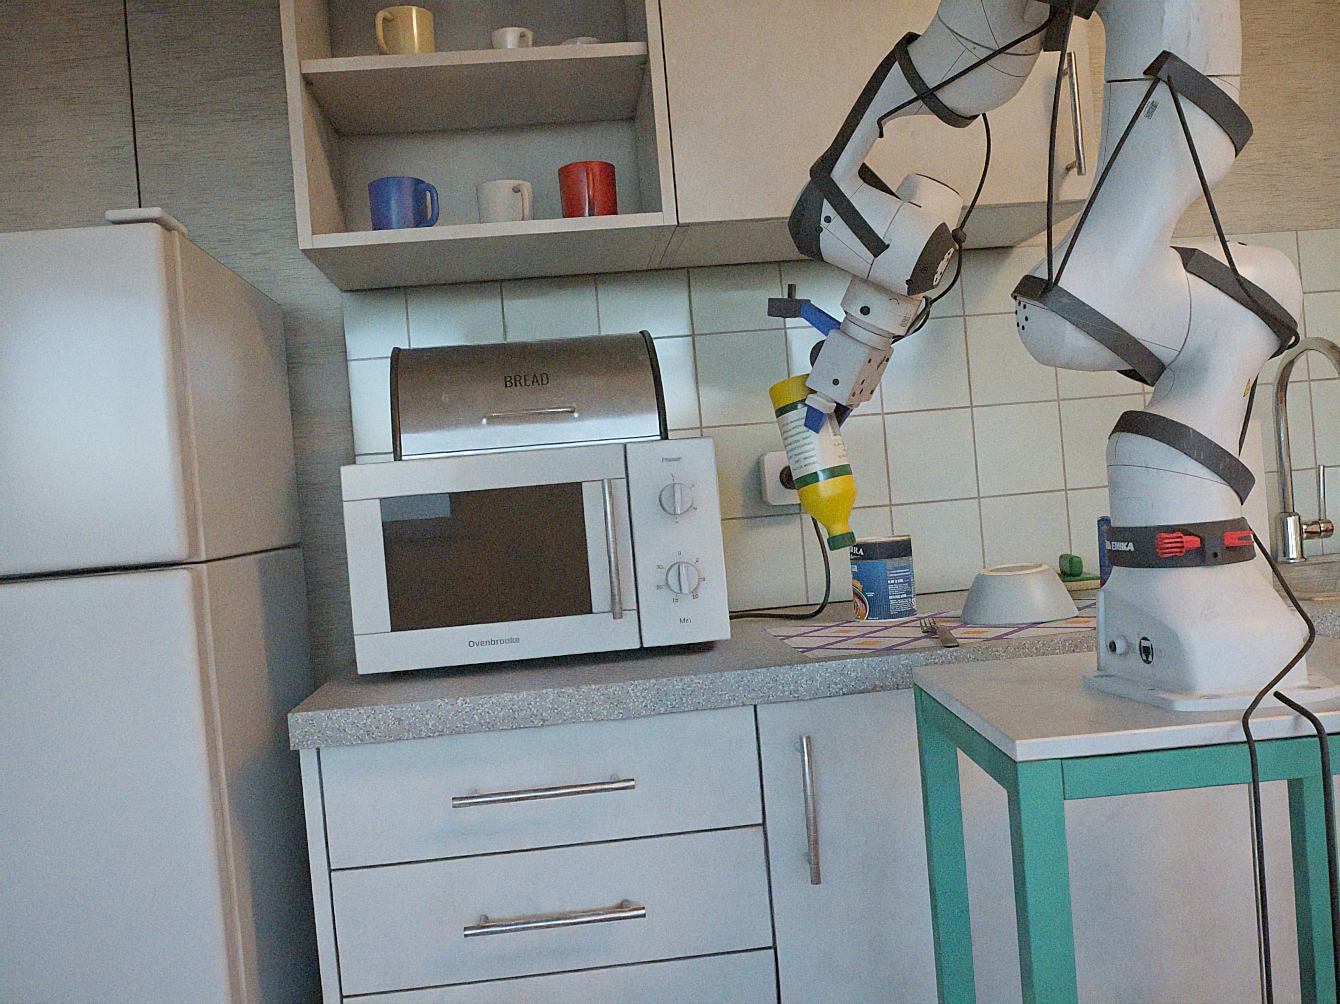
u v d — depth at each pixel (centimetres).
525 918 138.4
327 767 136.3
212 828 130.1
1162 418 105.1
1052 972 90.6
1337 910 87.7
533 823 138.5
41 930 127.8
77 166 189.5
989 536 202.7
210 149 191.4
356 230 190.4
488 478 150.2
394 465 149.1
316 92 169.3
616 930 139.4
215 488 142.4
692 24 165.1
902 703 142.4
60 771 128.0
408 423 160.0
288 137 192.5
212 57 191.4
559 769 138.7
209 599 136.2
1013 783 91.6
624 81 176.0
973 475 202.4
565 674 144.6
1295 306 106.0
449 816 137.6
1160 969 145.5
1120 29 101.2
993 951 143.5
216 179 191.5
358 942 136.6
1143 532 105.6
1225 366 104.5
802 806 141.4
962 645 140.9
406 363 165.6
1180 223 206.4
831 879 141.7
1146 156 101.3
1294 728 90.5
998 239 195.4
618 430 163.0
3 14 188.4
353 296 193.0
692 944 140.2
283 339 187.2
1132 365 105.1
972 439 202.4
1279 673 94.4
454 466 149.8
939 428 201.9
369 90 170.5
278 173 192.4
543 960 138.6
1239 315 104.4
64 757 128.1
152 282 128.8
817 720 141.5
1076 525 204.1
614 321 196.8
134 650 128.7
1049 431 203.6
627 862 139.5
